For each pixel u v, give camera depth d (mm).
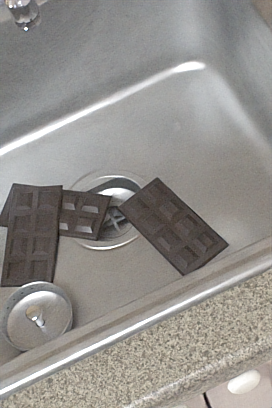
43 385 752
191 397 750
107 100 1123
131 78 1120
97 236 1025
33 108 1098
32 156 1108
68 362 754
